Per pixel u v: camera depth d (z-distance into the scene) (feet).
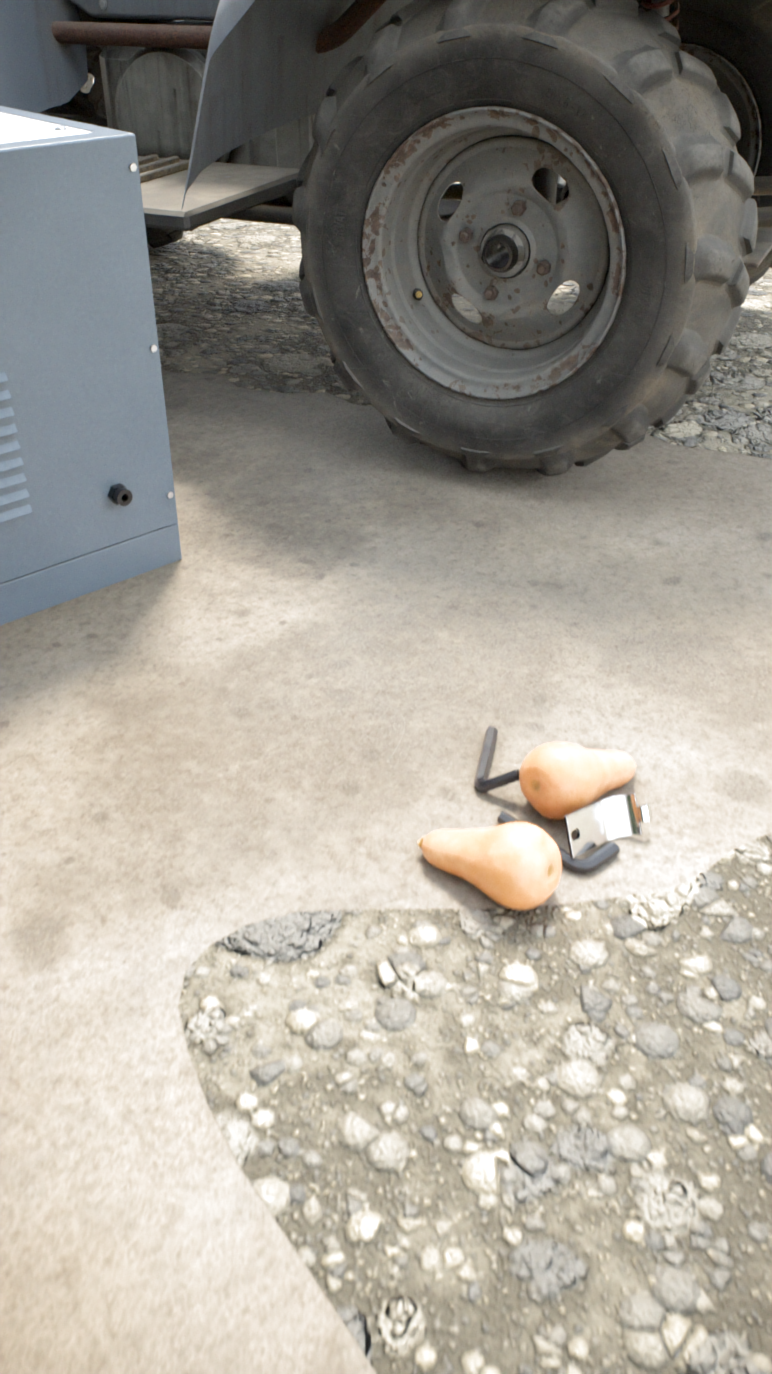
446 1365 2.038
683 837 3.213
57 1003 2.730
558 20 4.108
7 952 2.866
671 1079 2.533
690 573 4.514
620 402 4.679
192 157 4.893
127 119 6.296
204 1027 2.665
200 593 4.399
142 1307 2.129
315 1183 2.333
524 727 3.656
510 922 2.940
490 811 3.311
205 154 5.119
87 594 4.397
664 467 5.392
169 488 4.450
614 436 4.881
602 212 4.628
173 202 5.262
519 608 4.290
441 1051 2.602
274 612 4.275
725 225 4.319
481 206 4.775
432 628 4.172
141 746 3.582
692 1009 2.696
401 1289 2.151
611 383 4.656
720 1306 2.118
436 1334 2.082
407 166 4.633
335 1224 2.260
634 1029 2.649
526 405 4.890
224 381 6.438
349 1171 2.354
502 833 2.920
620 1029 2.649
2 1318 2.114
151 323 4.103
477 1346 2.064
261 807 3.331
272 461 5.476
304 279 5.136
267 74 5.304
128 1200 2.308
